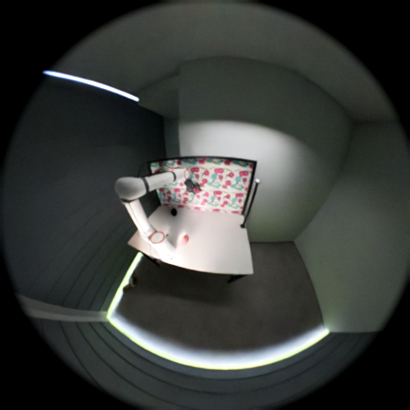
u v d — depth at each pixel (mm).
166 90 411
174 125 1327
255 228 1332
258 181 572
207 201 1057
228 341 310
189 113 531
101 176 531
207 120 570
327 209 694
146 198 1425
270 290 788
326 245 613
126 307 456
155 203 1713
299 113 295
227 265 571
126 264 882
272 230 1316
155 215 1035
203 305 727
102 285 385
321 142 356
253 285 910
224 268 553
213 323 524
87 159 309
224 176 837
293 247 1325
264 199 991
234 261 596
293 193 847
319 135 324
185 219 996
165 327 412
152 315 502
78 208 305
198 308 689
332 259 431
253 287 885
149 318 455
